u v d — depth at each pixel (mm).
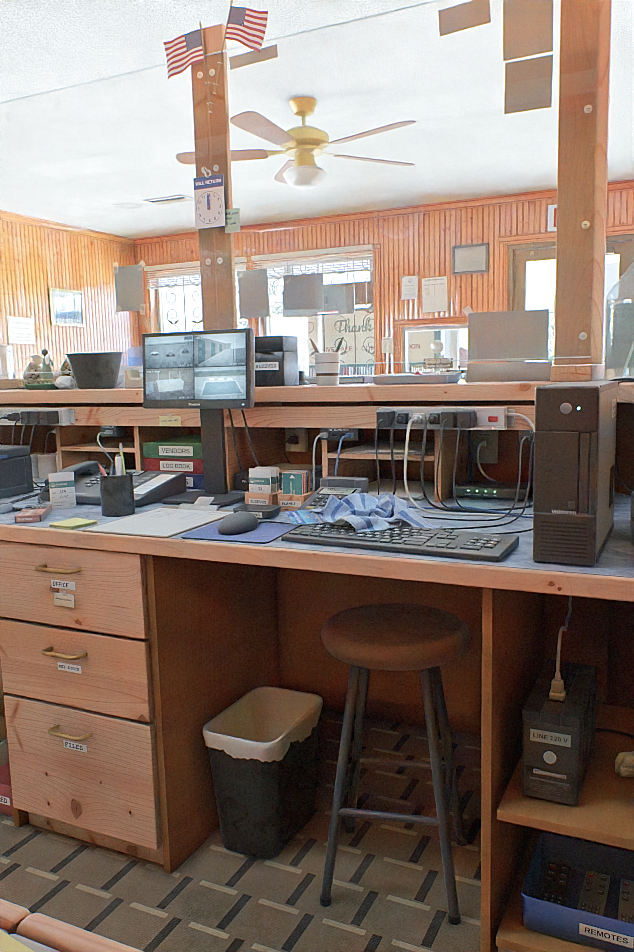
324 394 2020
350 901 1659
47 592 1779
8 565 1821
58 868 1795
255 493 1924
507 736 1511
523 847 1718
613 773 1513
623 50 3355
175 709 1752
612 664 2151
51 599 1776
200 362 1988
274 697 2029
